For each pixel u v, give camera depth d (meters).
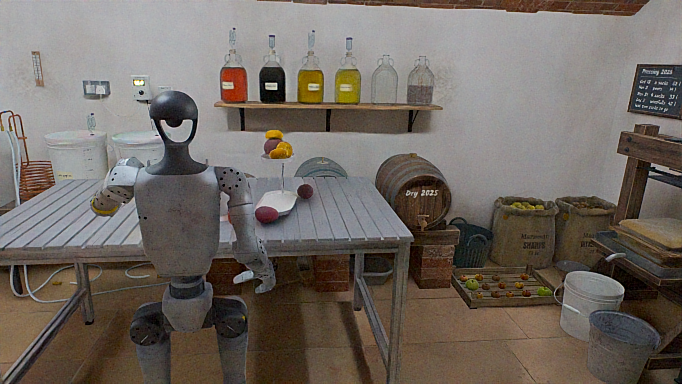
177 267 1.167
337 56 2.916
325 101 2.992
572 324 2.371
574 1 2.905
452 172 3.237
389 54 2.948
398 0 2.817
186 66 2.834
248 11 2.780
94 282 2.819
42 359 2.100
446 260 2.799
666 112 2.778
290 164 3.091
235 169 1.153
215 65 2.851
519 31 2.996
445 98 3.074
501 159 3.249
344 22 2.860
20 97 2.782
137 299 2.636
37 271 2.942
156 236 1.127
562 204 3.165
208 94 2.898
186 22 2.760
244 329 1.287
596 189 3.404
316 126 3.034
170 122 1.094
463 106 3.104
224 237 1.536
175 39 2.782
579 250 3.115
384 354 1.853
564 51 3.069
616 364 1.981
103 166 2.591
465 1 2.861
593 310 2.278
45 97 2.797
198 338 2.286
